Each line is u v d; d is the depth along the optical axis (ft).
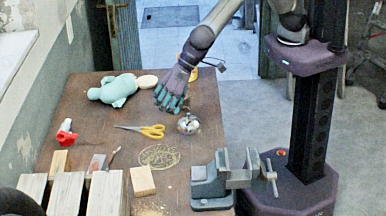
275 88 11.812
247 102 11.312
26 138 4.808
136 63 10.748
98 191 3.901
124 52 8.859
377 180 8.743
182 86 4.783
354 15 15.881
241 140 10.064
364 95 11.393
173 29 15.119
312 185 7.567
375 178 8.797
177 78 4.768
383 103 10.671
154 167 4.950
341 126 10.328
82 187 3.971
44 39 5.585
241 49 13.724
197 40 4.689
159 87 4.785
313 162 7.426
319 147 7.310
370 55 11.170
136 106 5.971
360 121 10.456
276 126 10.440
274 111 10.945
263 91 11.710
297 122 7.369
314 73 5.991
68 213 3.681
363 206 8.180
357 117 10.597
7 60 4.686
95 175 4.076
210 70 6.692
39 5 5.376
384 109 10.827
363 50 11.407
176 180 4.776
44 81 5.536
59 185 3.970
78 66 7.333
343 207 8.206
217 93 6.163
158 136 5.348
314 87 6.710
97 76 6.678
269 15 11.279
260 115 10.829
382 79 12.042
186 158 5.068
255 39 14.280
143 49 13.962
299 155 7.571
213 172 4.395
